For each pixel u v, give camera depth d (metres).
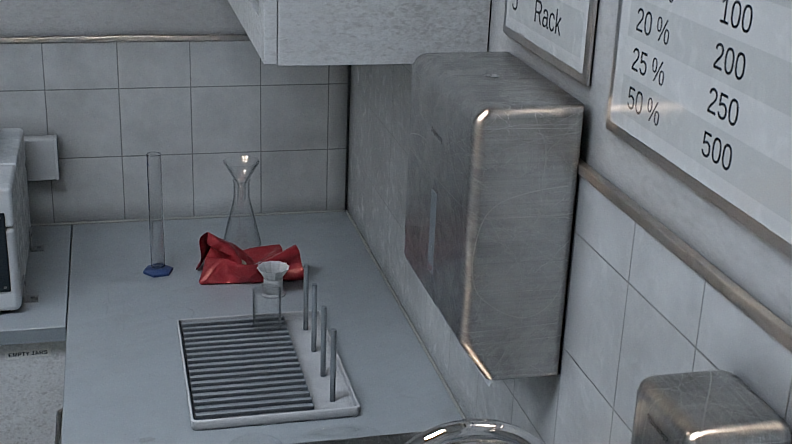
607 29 1.255
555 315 1.378
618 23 1.210
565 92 1.348
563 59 1.361
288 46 1.583
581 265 1.334
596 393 1.310
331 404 1.842
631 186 1.215
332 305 2.198
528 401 1.533
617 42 1.215
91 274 2.293
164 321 2.109
